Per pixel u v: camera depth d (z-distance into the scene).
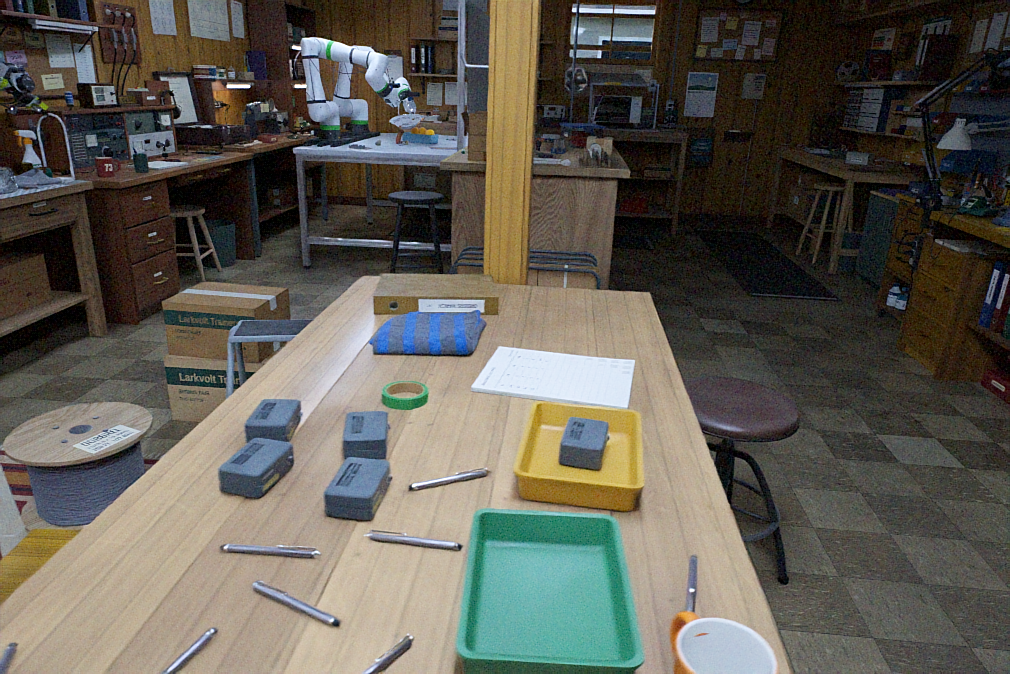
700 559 0.819
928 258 3.427
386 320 1.591
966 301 3.169
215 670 0.643
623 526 0.876
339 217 6.620
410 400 1.157
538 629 0.700
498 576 0.773
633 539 0.851
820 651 1.669
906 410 2.971
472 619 0.696
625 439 1.084
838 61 6.404
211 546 0.811
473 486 0.951
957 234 3.625
